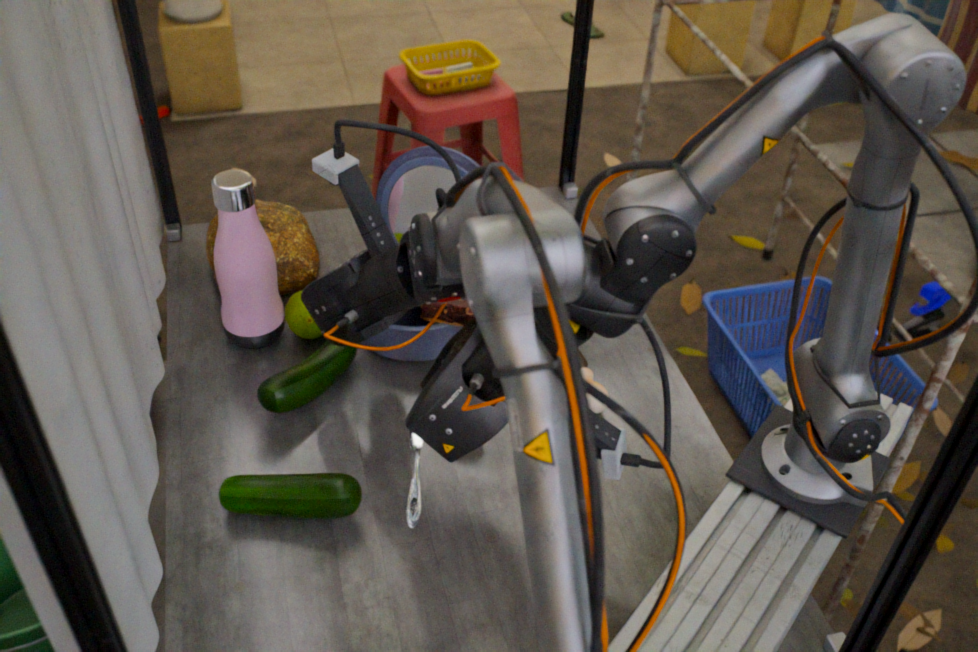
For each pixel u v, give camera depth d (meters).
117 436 0.812
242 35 3.622
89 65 0.976
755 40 3.766
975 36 1.461
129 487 0.842
